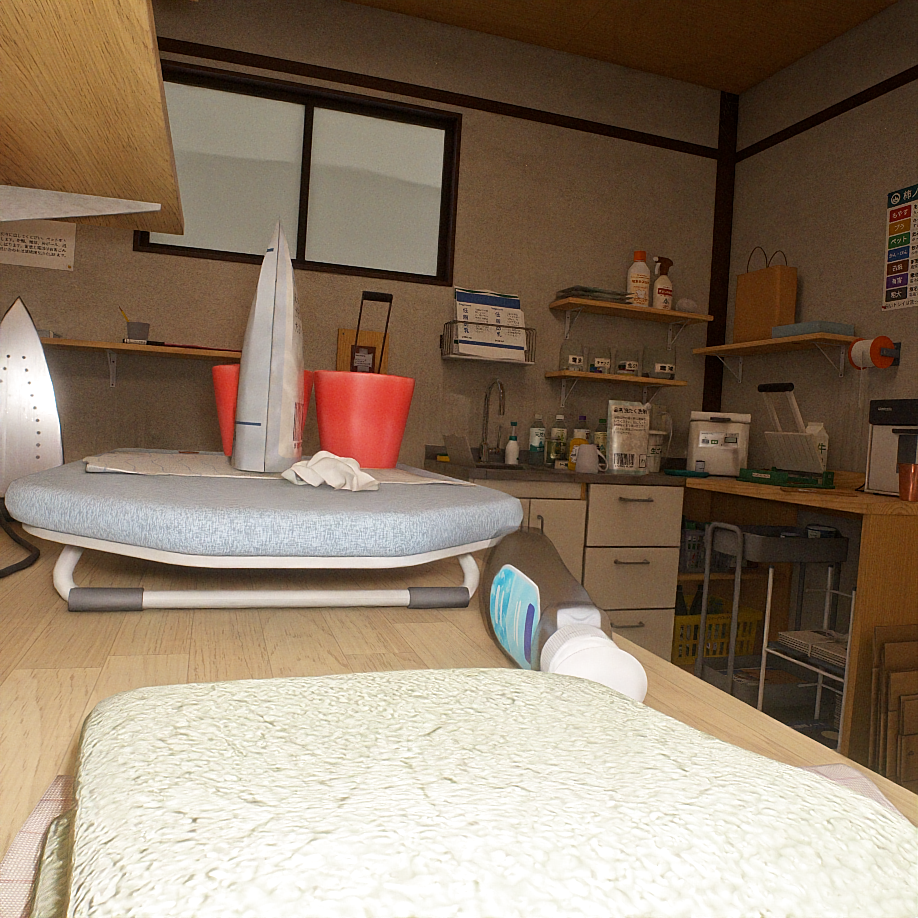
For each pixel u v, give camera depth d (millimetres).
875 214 2626
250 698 205
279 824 125
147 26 451
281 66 2737
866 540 1978
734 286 3364
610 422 2747
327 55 2790
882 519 1985
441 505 457
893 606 2017
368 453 748
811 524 2731
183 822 128
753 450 3203
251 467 614
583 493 2630
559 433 3072
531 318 3112
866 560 1976
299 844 116
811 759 312
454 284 2999
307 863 110
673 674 420
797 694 2506
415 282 2944
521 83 3040
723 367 3419
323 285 2837
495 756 174
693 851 122
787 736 336
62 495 414
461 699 215
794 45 2898
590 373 3001
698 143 3319
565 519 2591
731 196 3383
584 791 146
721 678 2564
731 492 2489
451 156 3020
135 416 2655
